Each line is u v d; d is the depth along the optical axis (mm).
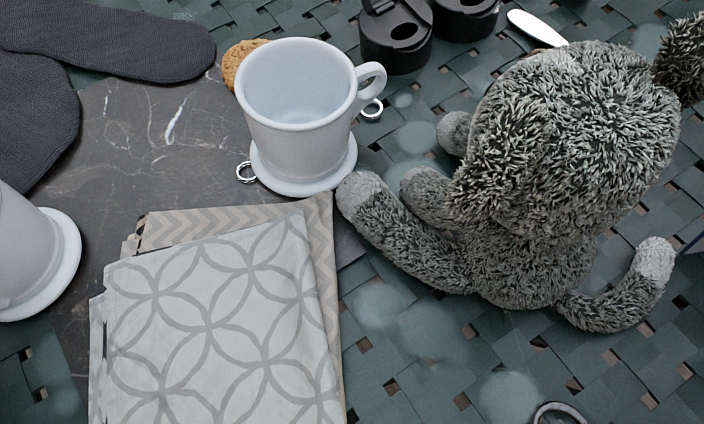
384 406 380
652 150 245
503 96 268
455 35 526
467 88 513
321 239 416
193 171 473
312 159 417
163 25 550
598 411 373
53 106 503
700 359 386
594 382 381
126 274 419
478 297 413
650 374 382
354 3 568
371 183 417
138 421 368
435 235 401
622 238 431
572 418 365
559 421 371
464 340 400
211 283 410
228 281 410
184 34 540
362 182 418
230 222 442
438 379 388
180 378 380
